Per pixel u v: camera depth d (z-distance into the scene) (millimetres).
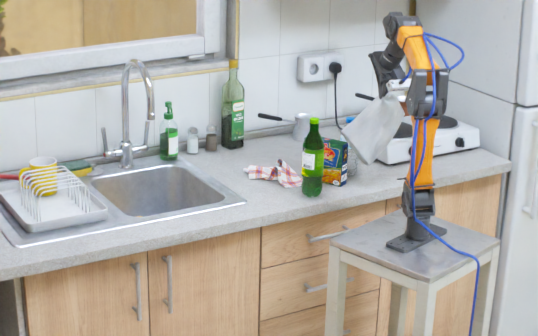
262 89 3337
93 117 3040
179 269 2681
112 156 3016
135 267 2559
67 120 2996
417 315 2493
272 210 2763
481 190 3215
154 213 3096
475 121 3370
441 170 3104
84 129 3036
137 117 3122
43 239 2526
